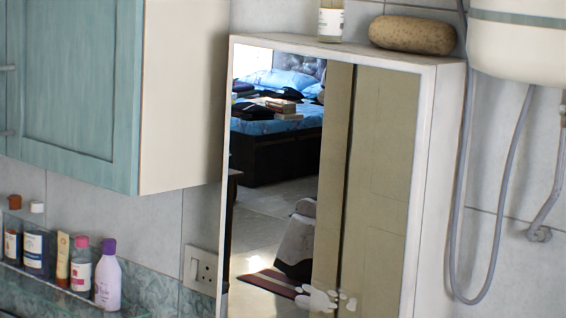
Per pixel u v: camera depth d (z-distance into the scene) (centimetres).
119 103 178.7
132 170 179.2
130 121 177.4
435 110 149.4
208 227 200.2
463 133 153.6
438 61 151.4
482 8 122.2
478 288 161.1
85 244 216.7
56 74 191.0
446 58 156.0
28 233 226.7
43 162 195.9
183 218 204.7
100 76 182.5
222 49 189.5
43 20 191.5
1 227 238.5
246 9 186.3
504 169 144.9
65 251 223.0
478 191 158.9
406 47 158.4
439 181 154.0
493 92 154.9
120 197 217.0
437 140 151.4
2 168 245.1
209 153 192.3
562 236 150.4
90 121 186.0
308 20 177.0
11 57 198.5
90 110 185.6
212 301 202.1
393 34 159.1
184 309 208.0
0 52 200.7
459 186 154.8
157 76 179.0
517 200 154.6
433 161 151.7
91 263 218.2
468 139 157.9
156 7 175.8
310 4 176.2
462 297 155.3
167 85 181.1
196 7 182.6
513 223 155.5
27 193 239.5
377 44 162.4
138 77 176.1
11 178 243.1
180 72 182.8
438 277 159.3
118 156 180.7
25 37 196.0
